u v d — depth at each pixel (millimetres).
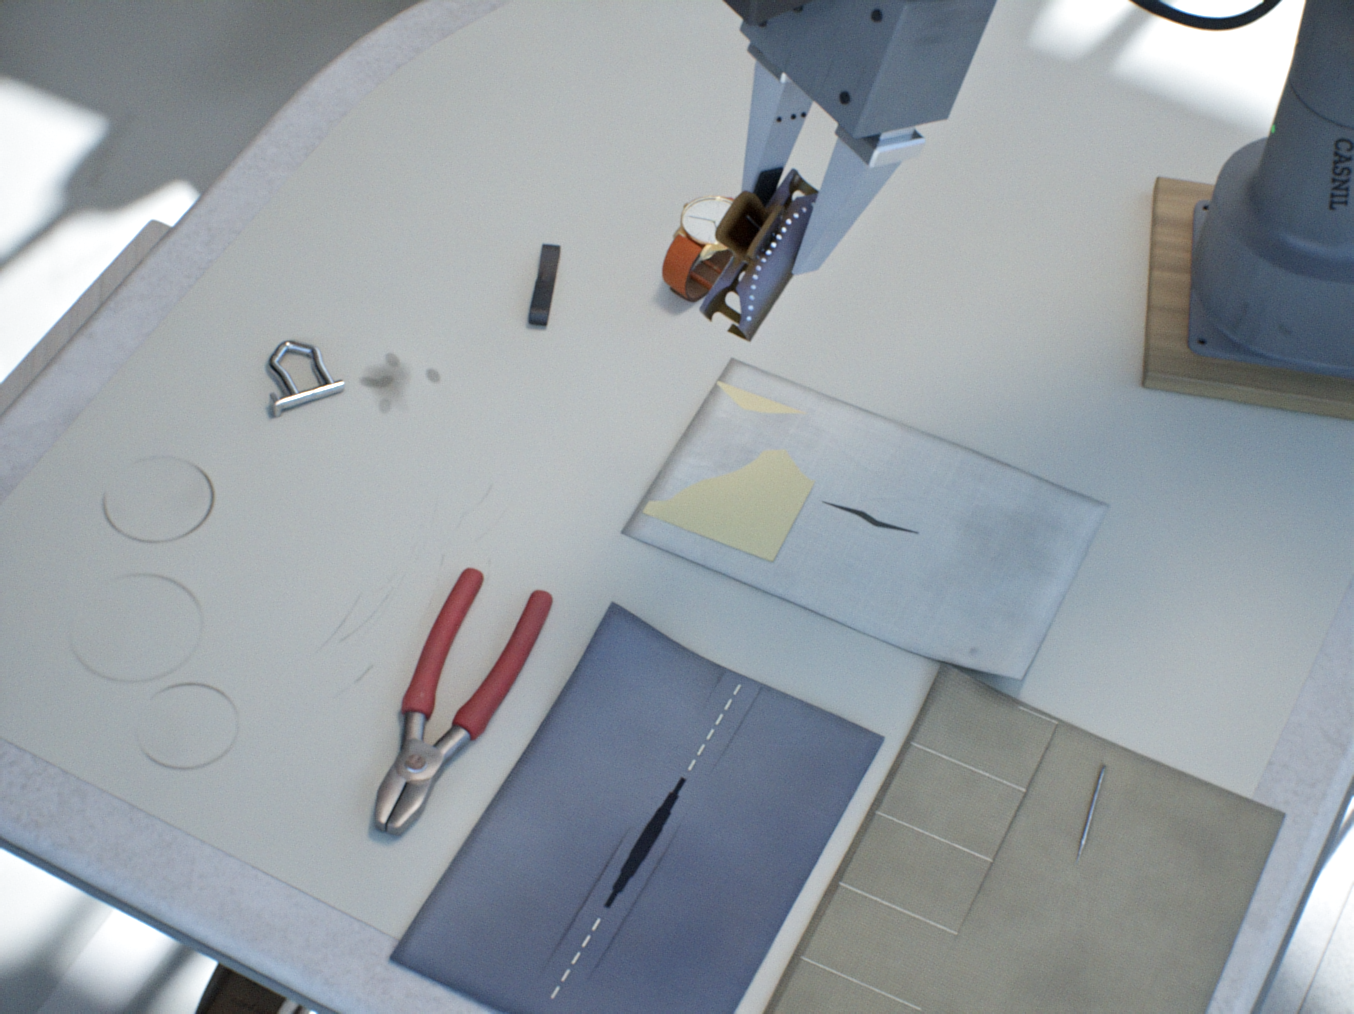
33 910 2171
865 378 1612
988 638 1496
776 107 1326
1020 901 1391
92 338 1599
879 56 1235
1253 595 1527
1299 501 1572
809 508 1547
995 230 1696
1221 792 1441
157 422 1561
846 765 1436
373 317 1621
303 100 1735
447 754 1418
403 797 1398
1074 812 1427
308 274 1639
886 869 1398
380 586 1497
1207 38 1822
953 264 1675
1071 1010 1354
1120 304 1662
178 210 2665
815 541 1533
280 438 1558
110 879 1376
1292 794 1446
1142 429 1600
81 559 1497
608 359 1610
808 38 1268
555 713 1446
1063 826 1421
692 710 1453
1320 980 1683
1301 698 1485
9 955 2144
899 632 1496
